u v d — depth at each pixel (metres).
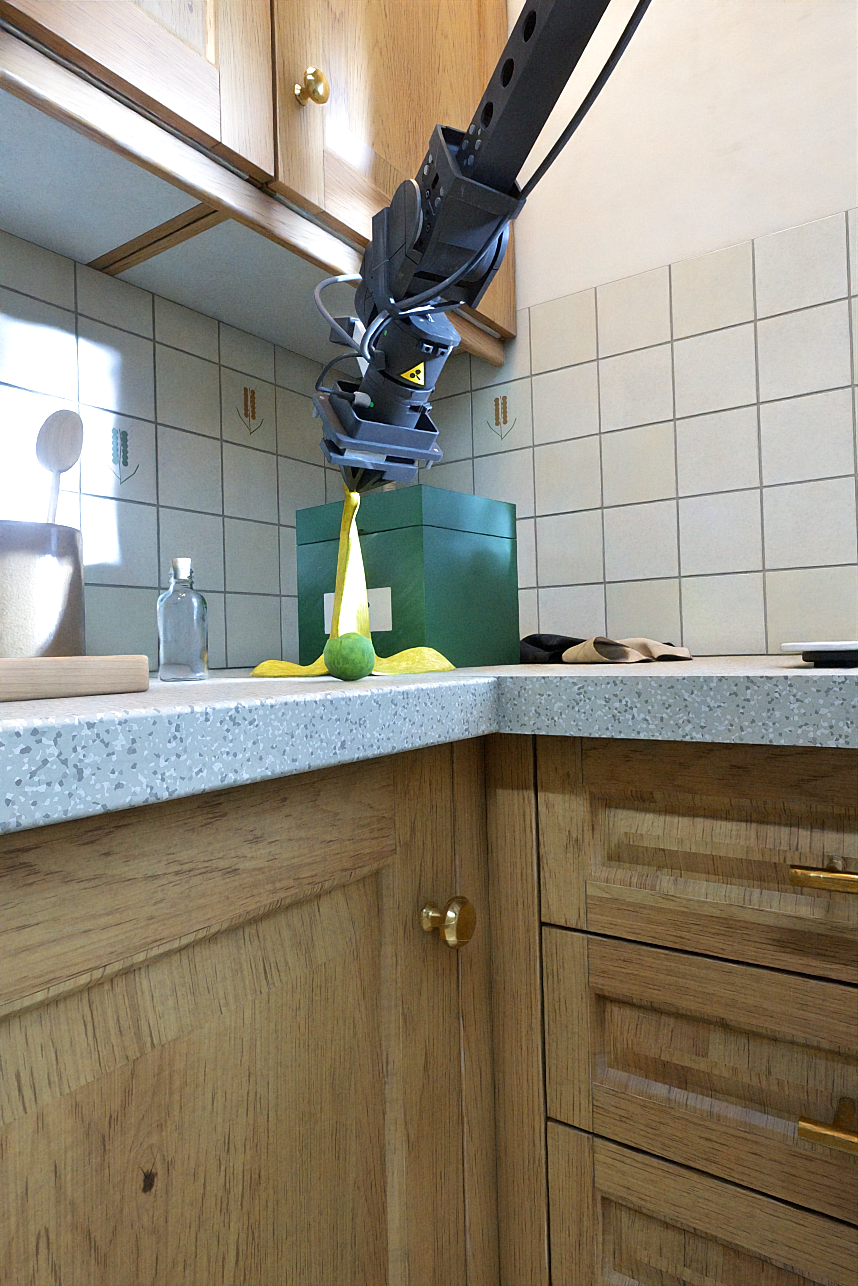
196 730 0.337
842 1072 0.472
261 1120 0.411
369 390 0.649
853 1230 0.463
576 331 1.180
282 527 1.232
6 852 0.307
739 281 1.046
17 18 0.596
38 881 0.317
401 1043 0.511
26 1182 0.310
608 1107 0.550
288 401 1.252
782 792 0.485
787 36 1.019
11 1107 0.307
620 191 1.148
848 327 0.973
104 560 0.976
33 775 0.278
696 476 1.079
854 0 0.975
